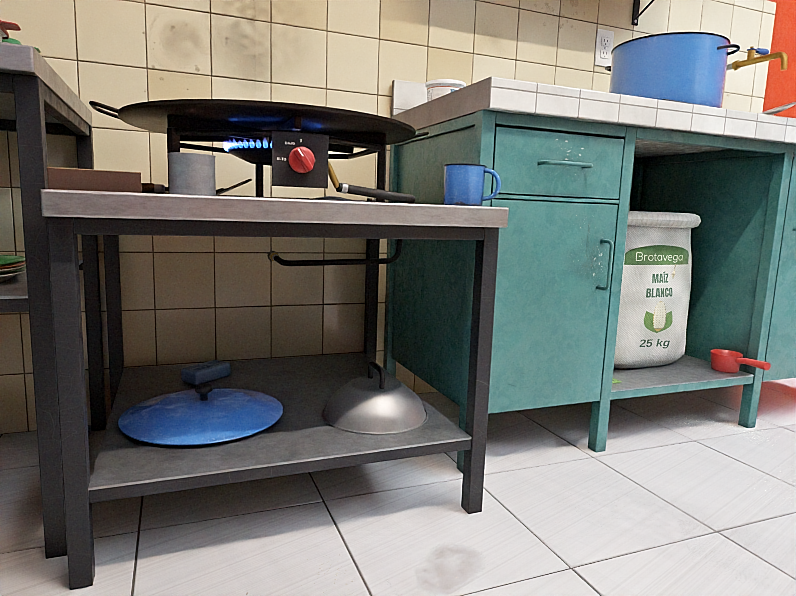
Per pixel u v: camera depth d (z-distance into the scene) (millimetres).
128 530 1010
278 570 913
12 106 1096
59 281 780
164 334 1505
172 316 1505
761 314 1565
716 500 1191
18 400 1402
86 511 840
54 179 753
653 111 1276
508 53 1748
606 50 1869
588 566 950
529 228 1233
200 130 964
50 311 867
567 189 1254
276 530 1026
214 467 919
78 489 831
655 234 1547
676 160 1820
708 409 1766
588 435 1522
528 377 1295
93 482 856
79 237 1396
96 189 777
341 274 1660
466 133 1245
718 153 1679
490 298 1042
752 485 1265
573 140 1240
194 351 1540
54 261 774
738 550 1012
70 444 817
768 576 940
